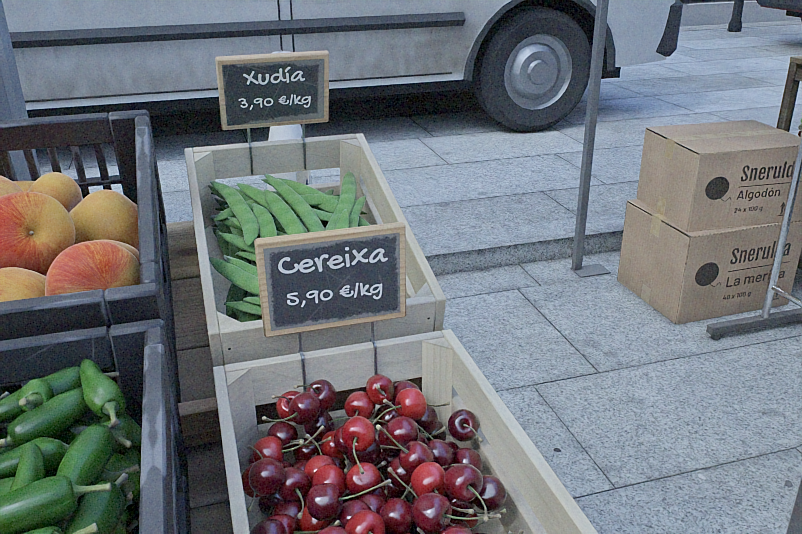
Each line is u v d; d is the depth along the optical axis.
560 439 1.961
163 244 0.789
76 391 0.499
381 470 0.569
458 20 3.887
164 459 0.415
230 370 0.587
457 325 2.517
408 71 3.974
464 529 0.443
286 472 0.524
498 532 0.551
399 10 3.813
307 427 0.599
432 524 0.459
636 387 2.174
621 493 1.776
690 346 2.376
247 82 0.774
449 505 0.469
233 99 0.782
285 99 0.799
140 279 0.566
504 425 0.524
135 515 0.538
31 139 0.747
